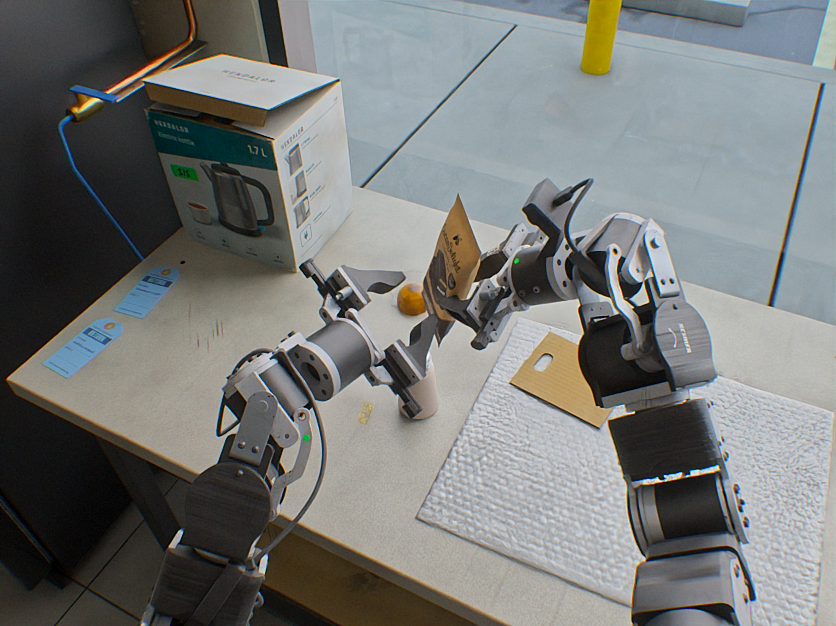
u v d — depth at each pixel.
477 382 1.044
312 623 1.409
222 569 0.556
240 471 0.549
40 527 1.512
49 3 1.164
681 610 0.439
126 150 1.407
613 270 0.571
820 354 1.064
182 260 1.253
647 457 0.565
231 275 1.222
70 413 1.029
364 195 1.374
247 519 0.548
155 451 0.974
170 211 1.573
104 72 1.303
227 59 1.206
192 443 0.981
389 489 0.924
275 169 1.070
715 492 0.548
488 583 0.833
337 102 1.170
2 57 1.121
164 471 1.884
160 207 1.542
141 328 1.139
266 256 1.222
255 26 1.308
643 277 0.573
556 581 0.832
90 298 1.443
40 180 1.253
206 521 0.547
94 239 1.405
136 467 1.277
